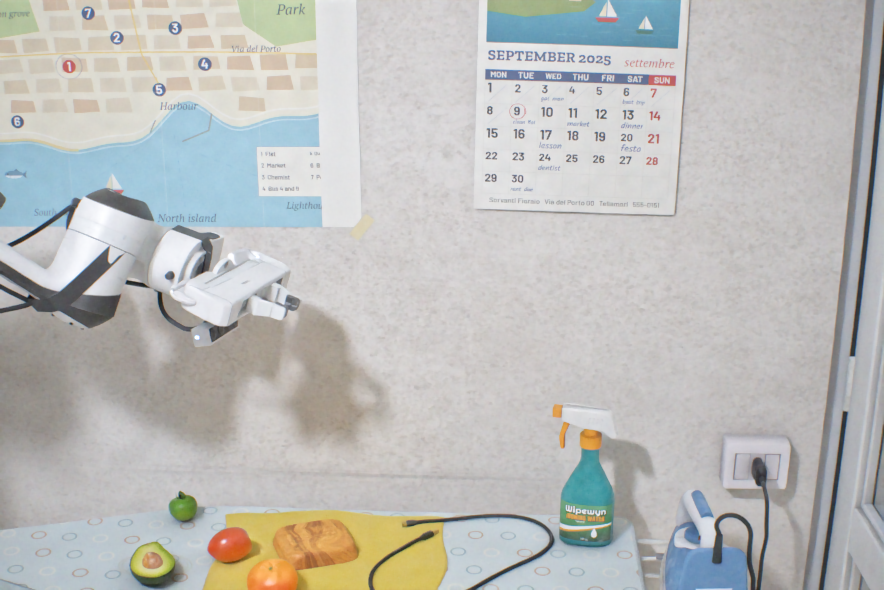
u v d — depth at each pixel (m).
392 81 1.845
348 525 1.972
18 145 1.896
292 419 2.024
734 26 1.798
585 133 1.851
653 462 2.023
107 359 2.004
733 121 1.842
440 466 2.040
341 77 1.844
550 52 1.816
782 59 1.810
